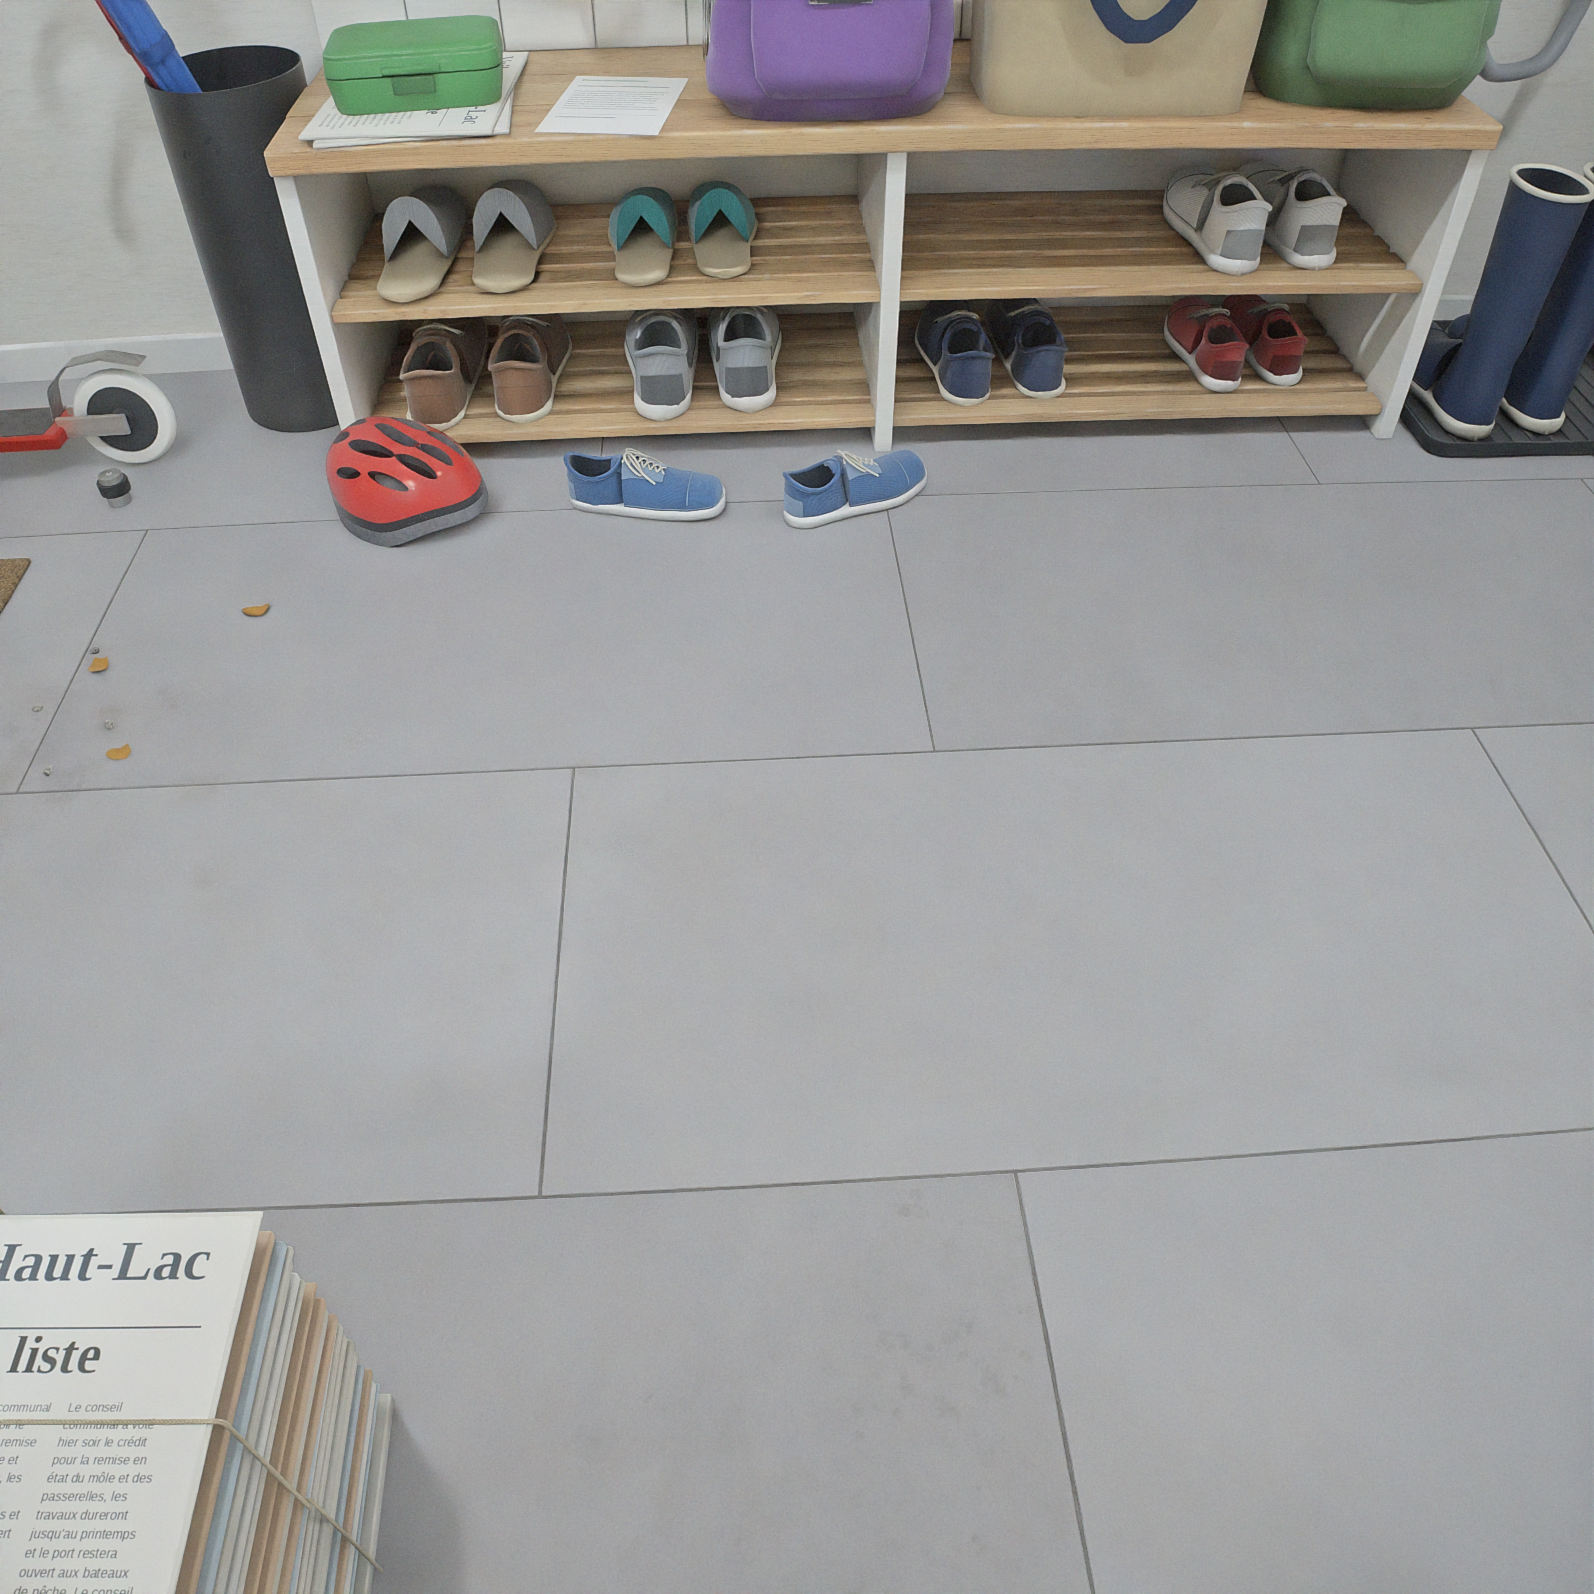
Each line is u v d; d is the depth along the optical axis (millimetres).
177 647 1540
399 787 1372
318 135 1474
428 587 1617
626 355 1907
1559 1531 857
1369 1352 948
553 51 1721
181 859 1303
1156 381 1871
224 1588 618
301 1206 1040
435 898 1265
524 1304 982
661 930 1236
